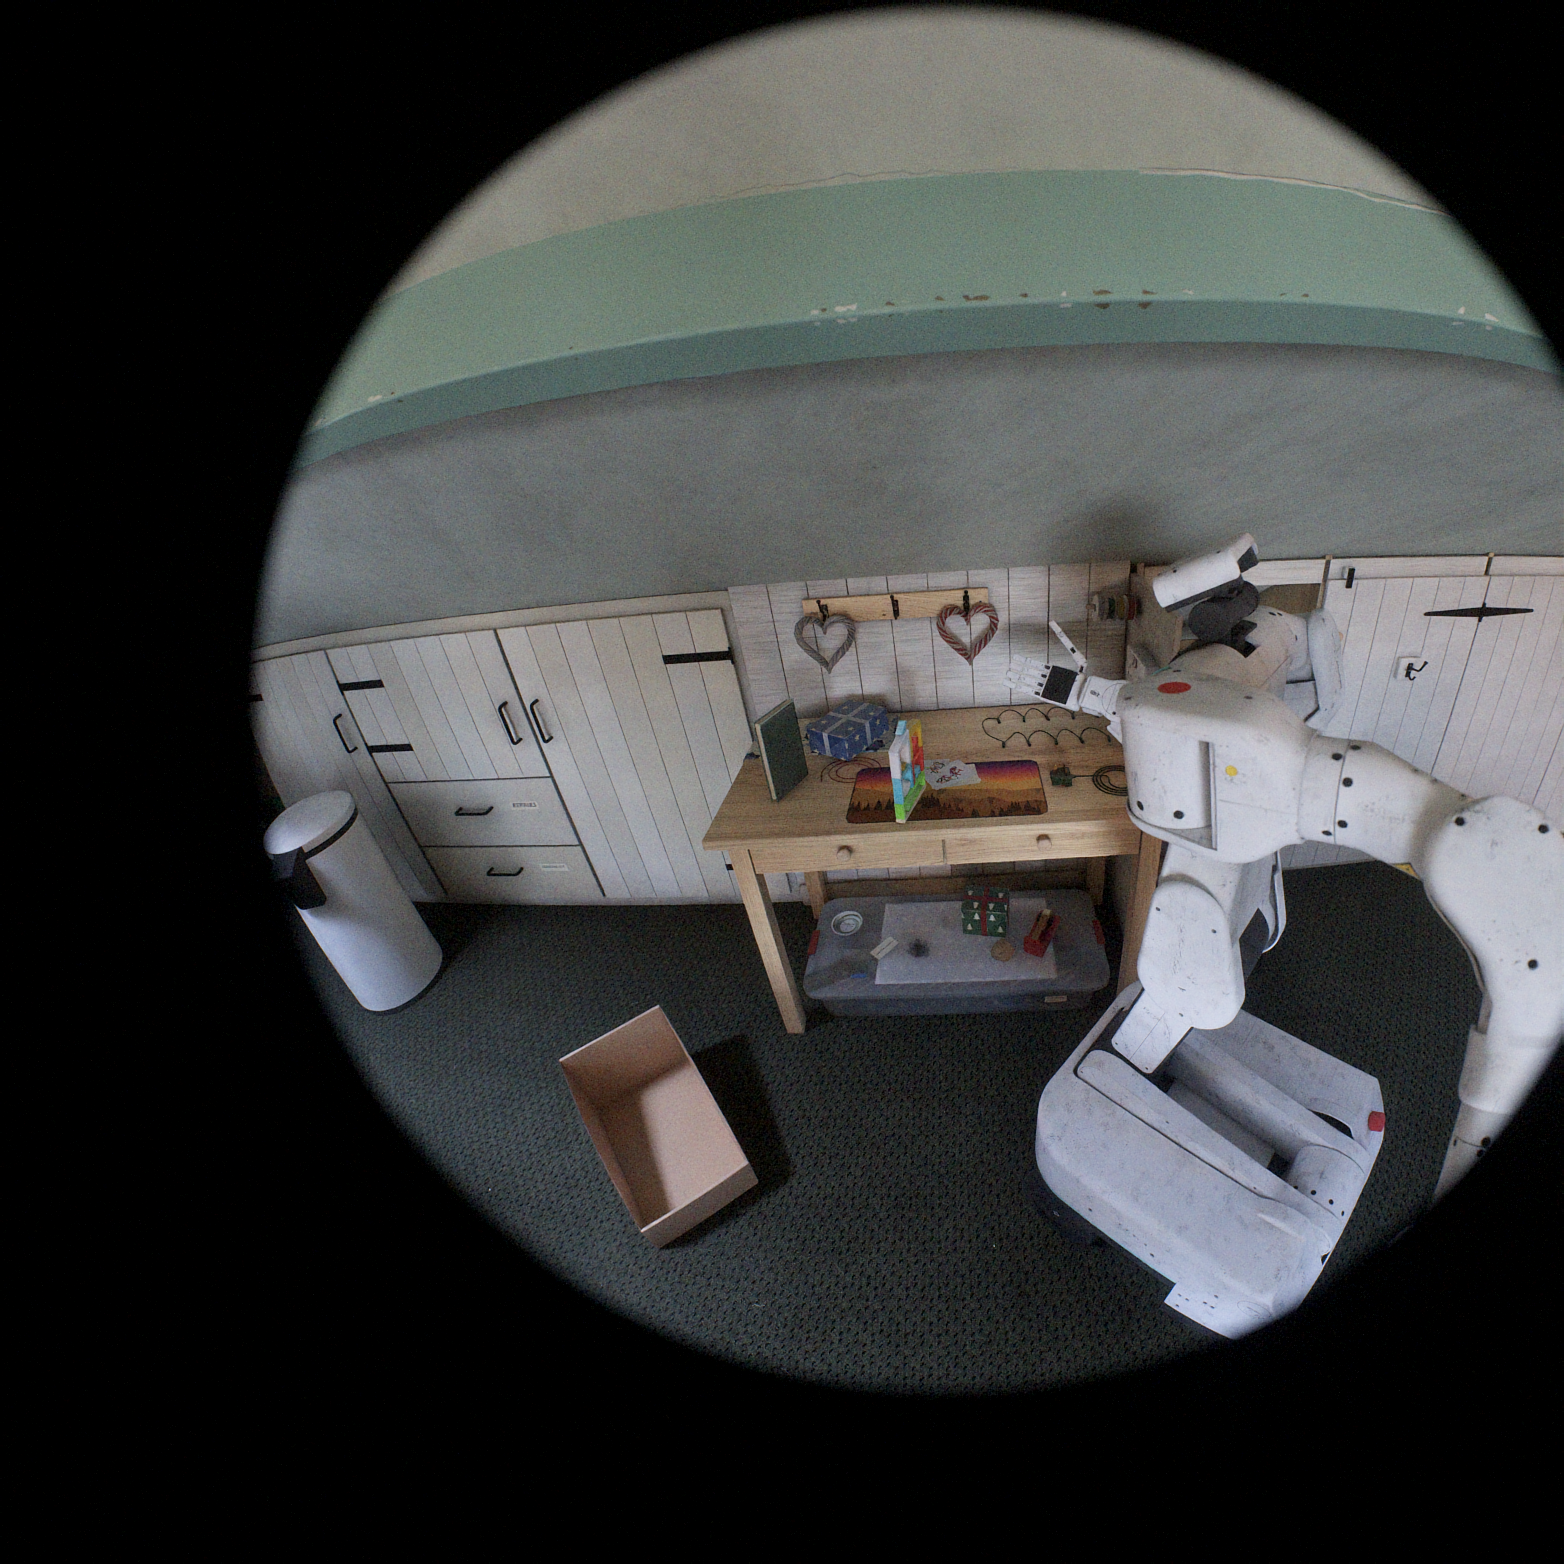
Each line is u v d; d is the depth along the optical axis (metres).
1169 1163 0.975
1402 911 1.867
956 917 1.829
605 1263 1.104
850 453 0.953
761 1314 1.039
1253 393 0.824
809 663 1.709
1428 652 1.692
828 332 0.479
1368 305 0.451
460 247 0.459
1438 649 1.688
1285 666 0.762
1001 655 1.701
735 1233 1.195
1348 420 0.893
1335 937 1.812
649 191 0.453
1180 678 0.576
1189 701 0.522
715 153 0.427
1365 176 0.442
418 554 1.171
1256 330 0.491
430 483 0.892
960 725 1.676
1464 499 1.201
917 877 2.075
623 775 1.867
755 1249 1.165
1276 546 1.513
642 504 1.072
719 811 1.386
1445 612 1.633
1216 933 0.767
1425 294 0.450
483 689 1.726
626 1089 1.495
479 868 2.057
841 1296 1.079
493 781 1.880
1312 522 1.346
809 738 1.575
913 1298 1.074
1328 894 1.976
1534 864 0.326
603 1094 1.450
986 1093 1.483
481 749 1.823
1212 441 0.965
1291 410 0.868
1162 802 0.552
